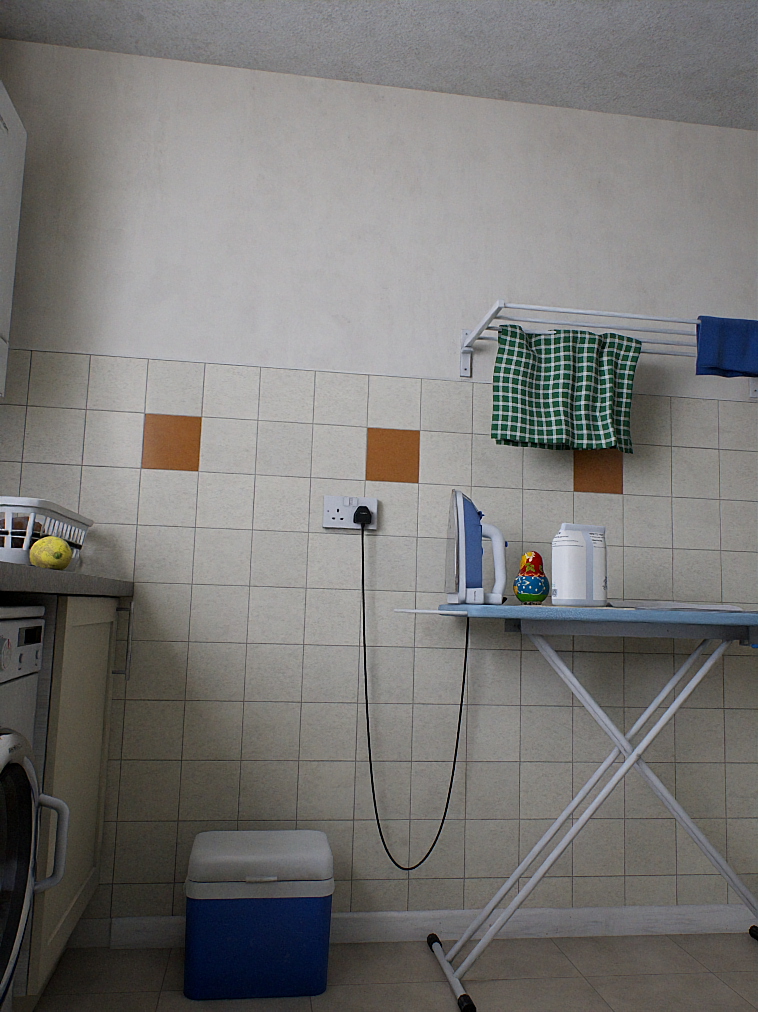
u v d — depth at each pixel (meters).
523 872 2.032
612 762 2.097
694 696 2.361
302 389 2.297
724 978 1.992
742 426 2.482
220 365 2.271
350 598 2.249
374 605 2.256
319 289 2.338
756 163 2.595
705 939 2.228
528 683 2.294
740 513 2.448
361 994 1.850
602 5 2.090
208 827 2.127
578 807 2.274
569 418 2.198
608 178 2.513
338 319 2.336
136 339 2.245
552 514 2.362
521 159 2.477
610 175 2.515
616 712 2.322
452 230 2.418
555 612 1.885
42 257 2.234
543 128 2.500
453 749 2.242
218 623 2.190
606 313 2.077
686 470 2.439
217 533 2.217
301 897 1.848
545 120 2.504
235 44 2.280
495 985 1.916
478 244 2.425
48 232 2.244
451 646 2.275
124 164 2.297
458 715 2.255
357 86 2.427
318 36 2.237
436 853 2.204
